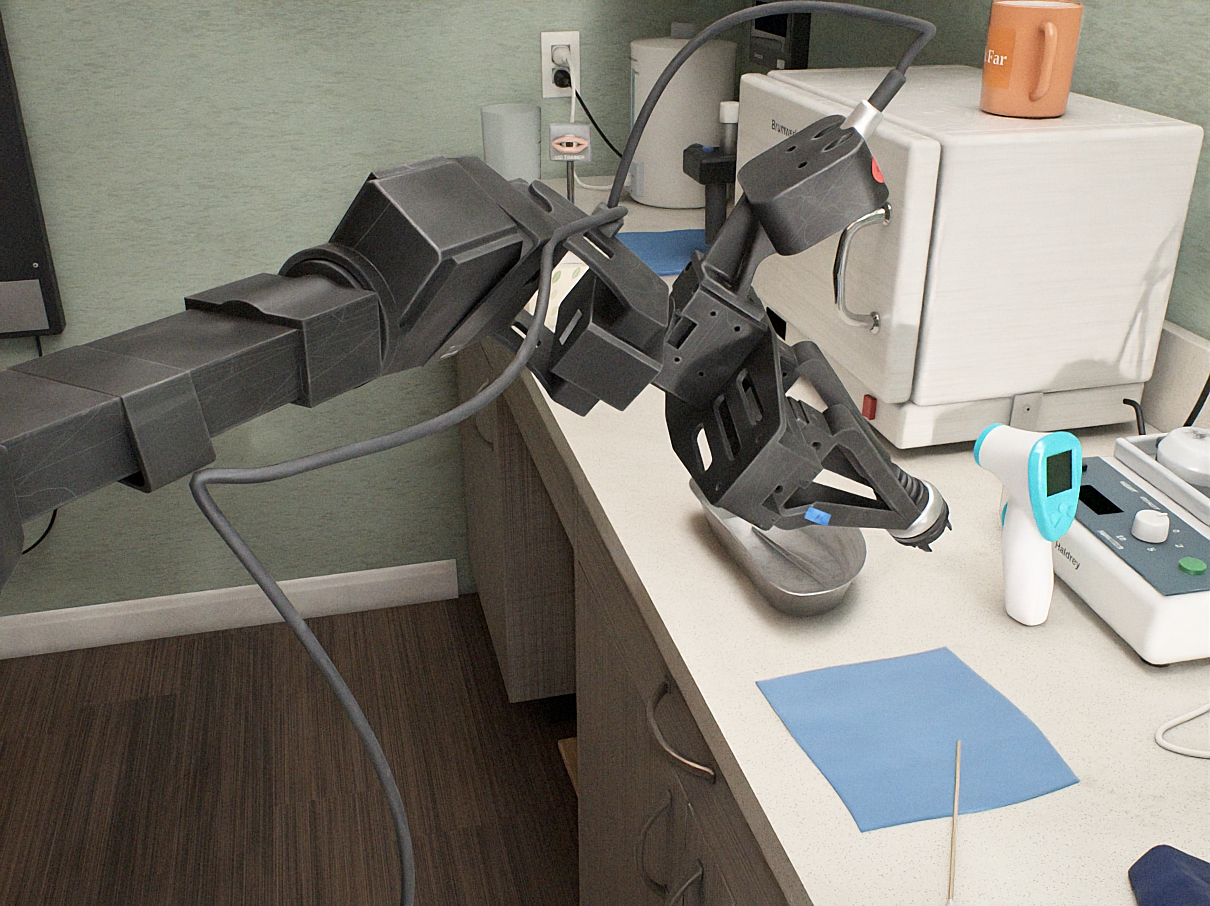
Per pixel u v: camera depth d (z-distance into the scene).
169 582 2.357
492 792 1.983
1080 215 1.020
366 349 0.350
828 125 0.446
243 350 0.307
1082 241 1.032
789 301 1.244
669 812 1.003
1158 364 1.146
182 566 2.349
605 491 1.039
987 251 1.012
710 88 1.878
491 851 1.861
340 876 1.812
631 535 0.968
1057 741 0.732
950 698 0.771
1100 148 0.996
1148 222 1.041
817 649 0.822
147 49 1.931
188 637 2.394
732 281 0.461
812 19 1.871
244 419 0.313
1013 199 0.996
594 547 1.187
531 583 1.945
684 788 0.945
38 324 2.026
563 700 2.132
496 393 0.333
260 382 0.316
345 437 2.318
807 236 0.431
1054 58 0.986
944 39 1.498
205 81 1.974
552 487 1.386
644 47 1.869
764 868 0.768
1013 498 0.823
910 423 1.075
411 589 2.492
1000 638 0.834
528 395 1.482
